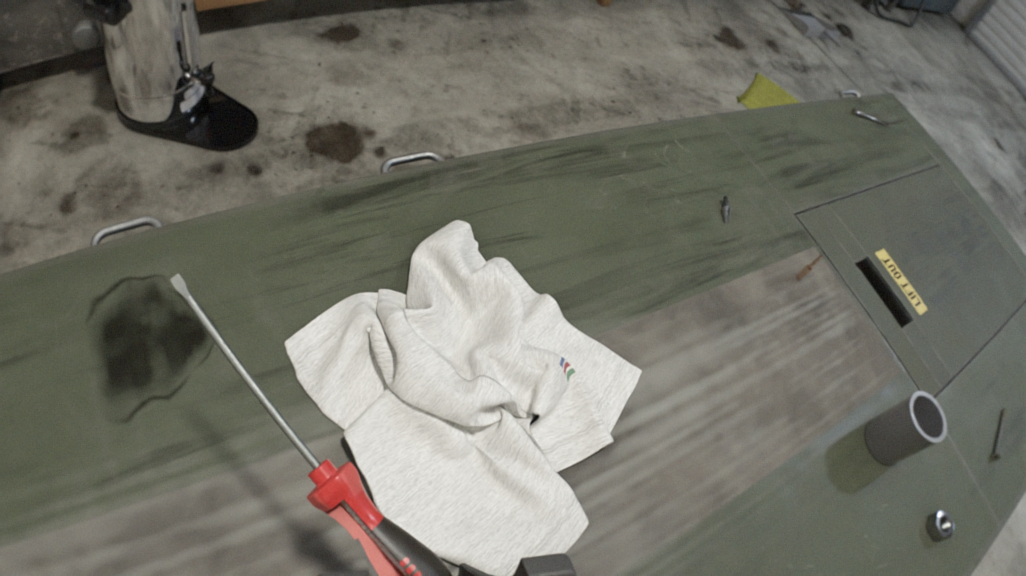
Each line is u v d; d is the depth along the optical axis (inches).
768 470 22.05
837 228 31.62
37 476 14.84
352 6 65.56
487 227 24.65
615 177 28.41
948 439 25.68
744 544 20.15
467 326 21.74
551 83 66.84
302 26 61.44
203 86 47.29
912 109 95.76
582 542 18.76
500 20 71.37
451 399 18.33
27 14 41.38
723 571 19.41
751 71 82.49
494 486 18.91
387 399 18.71
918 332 29.12
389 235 23.14
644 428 21.63
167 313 18.92
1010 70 135.55
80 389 16.66
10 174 42.22
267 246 21.40
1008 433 27.28
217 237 21.00
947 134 95.75
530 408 20.02
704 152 31.56
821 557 20.60
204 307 19.45
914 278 31.55
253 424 17.92
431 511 17.95
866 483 22.97
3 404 15.49
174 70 44.75
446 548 16.98
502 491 18.86
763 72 83.53
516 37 70.16
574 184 27.37
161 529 15.38
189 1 40.47
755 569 19.73
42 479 14.86
